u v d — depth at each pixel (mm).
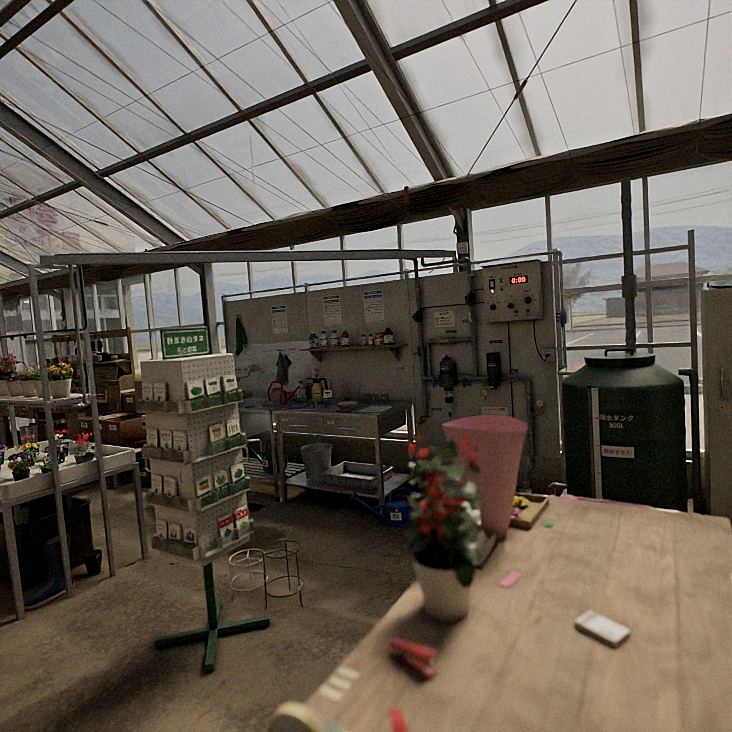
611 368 2751
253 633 2360
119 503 4418
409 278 3939
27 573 2958
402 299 3993
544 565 1342
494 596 1211
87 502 3276
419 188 3311
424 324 3908
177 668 2147
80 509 3227
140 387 5349
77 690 2053
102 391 6080
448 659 998
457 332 3767
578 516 1645
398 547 3157
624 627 1058
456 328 3768
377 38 2661
